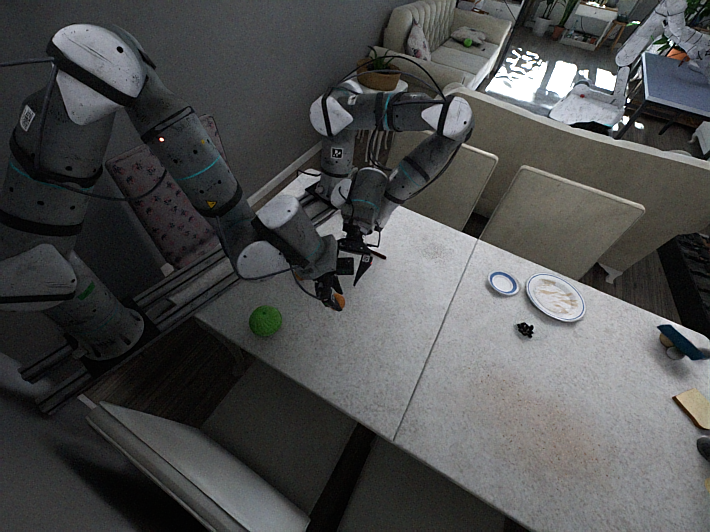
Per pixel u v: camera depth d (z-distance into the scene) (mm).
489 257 1272
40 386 1109
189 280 1065
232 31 1650
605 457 849
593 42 5673
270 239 651
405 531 945
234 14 1618
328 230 1288
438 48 3782
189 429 935
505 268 1242
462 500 1006
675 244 2370
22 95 931
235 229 701
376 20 2897
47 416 824
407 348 996
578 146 1765
